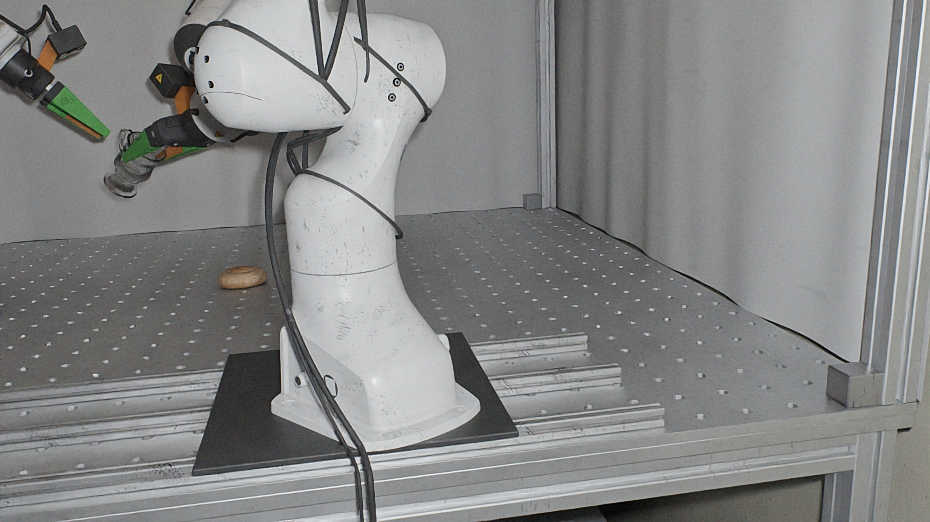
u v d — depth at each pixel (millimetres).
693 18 1216
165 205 1881
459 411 752
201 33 1043
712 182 1211
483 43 1921
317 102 698
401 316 756
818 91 939
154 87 1810
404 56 737
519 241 1629
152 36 1782
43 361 1025
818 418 784
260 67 658
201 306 1248
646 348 985
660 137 1369
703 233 1252
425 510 746
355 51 706
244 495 692
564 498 766
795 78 971
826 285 955
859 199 874
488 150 1984
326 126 739
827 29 914
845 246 908
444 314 1157
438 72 771
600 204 1714
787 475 808
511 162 2009
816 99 943
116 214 1861
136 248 1712
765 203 1055
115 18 1764
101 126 1206
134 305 1269
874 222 787
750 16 1066
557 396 851
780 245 1034
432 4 1882
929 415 901
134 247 1724
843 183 907
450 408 747
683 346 987
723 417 785
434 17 1890
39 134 1792
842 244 914
